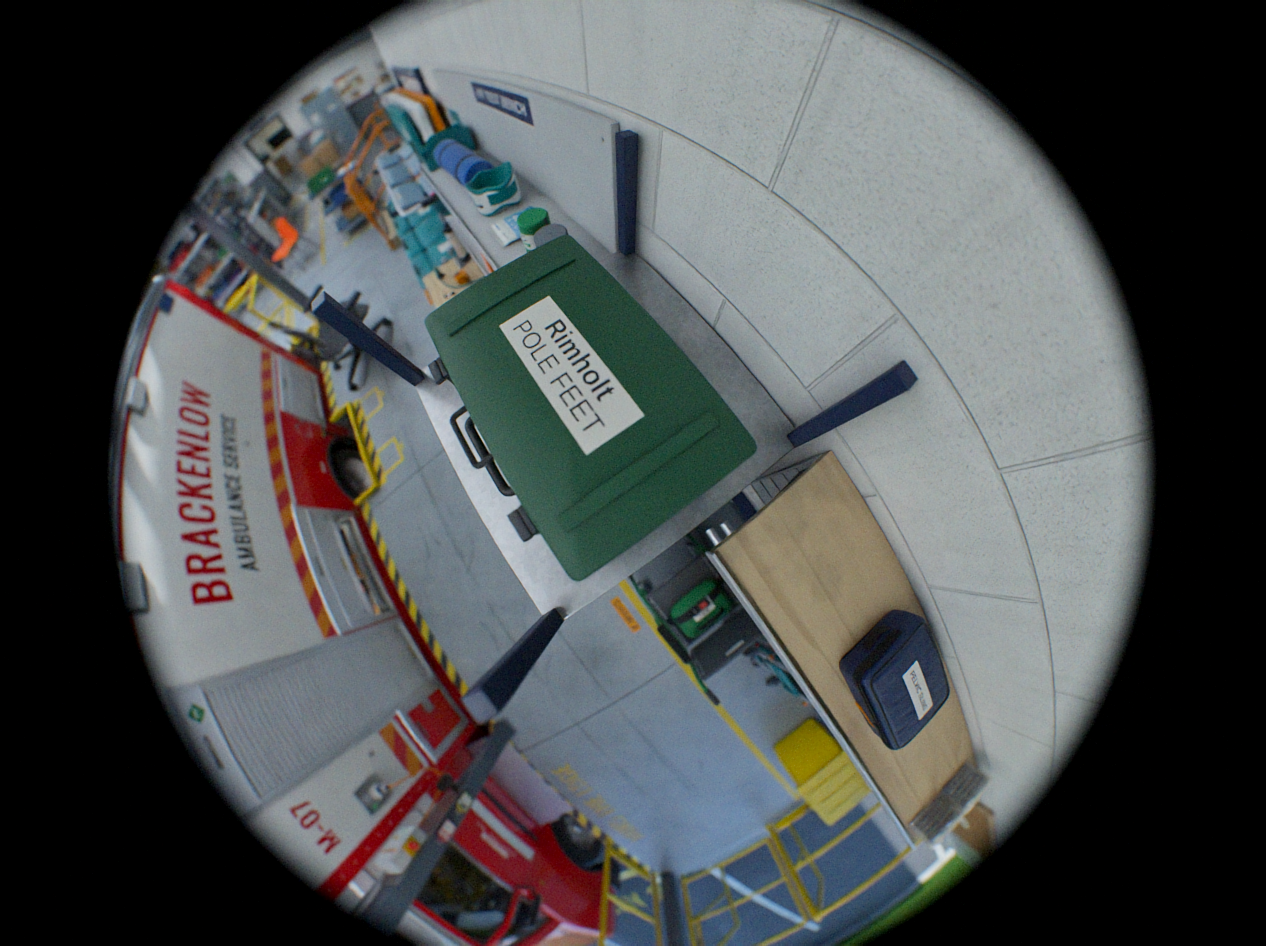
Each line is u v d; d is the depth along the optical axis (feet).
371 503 7.202
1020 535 0.695
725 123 0.795
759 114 0.669
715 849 5.452
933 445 0.980
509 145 2.137
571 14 0.603
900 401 1.037
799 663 1.413
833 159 0.623
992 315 0.516
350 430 8.770
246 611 2.801
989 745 1.018
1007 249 0.366
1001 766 0.870
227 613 2.411
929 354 0.803
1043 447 0.517
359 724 3.636
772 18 0.310
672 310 1.922
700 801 5.871
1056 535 0.531
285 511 4.760
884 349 0.974
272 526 4.227
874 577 1.496
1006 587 0.813
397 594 7.115
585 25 0.649
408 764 3.866
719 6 0.346
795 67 0.432
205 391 3.186
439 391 1.806
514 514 1.253
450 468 7.412
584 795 5.895
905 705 1.059
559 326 1.341
